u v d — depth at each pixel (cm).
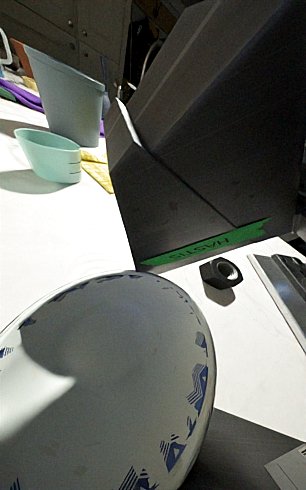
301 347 15.1
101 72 121.0
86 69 115.6
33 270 10.9
